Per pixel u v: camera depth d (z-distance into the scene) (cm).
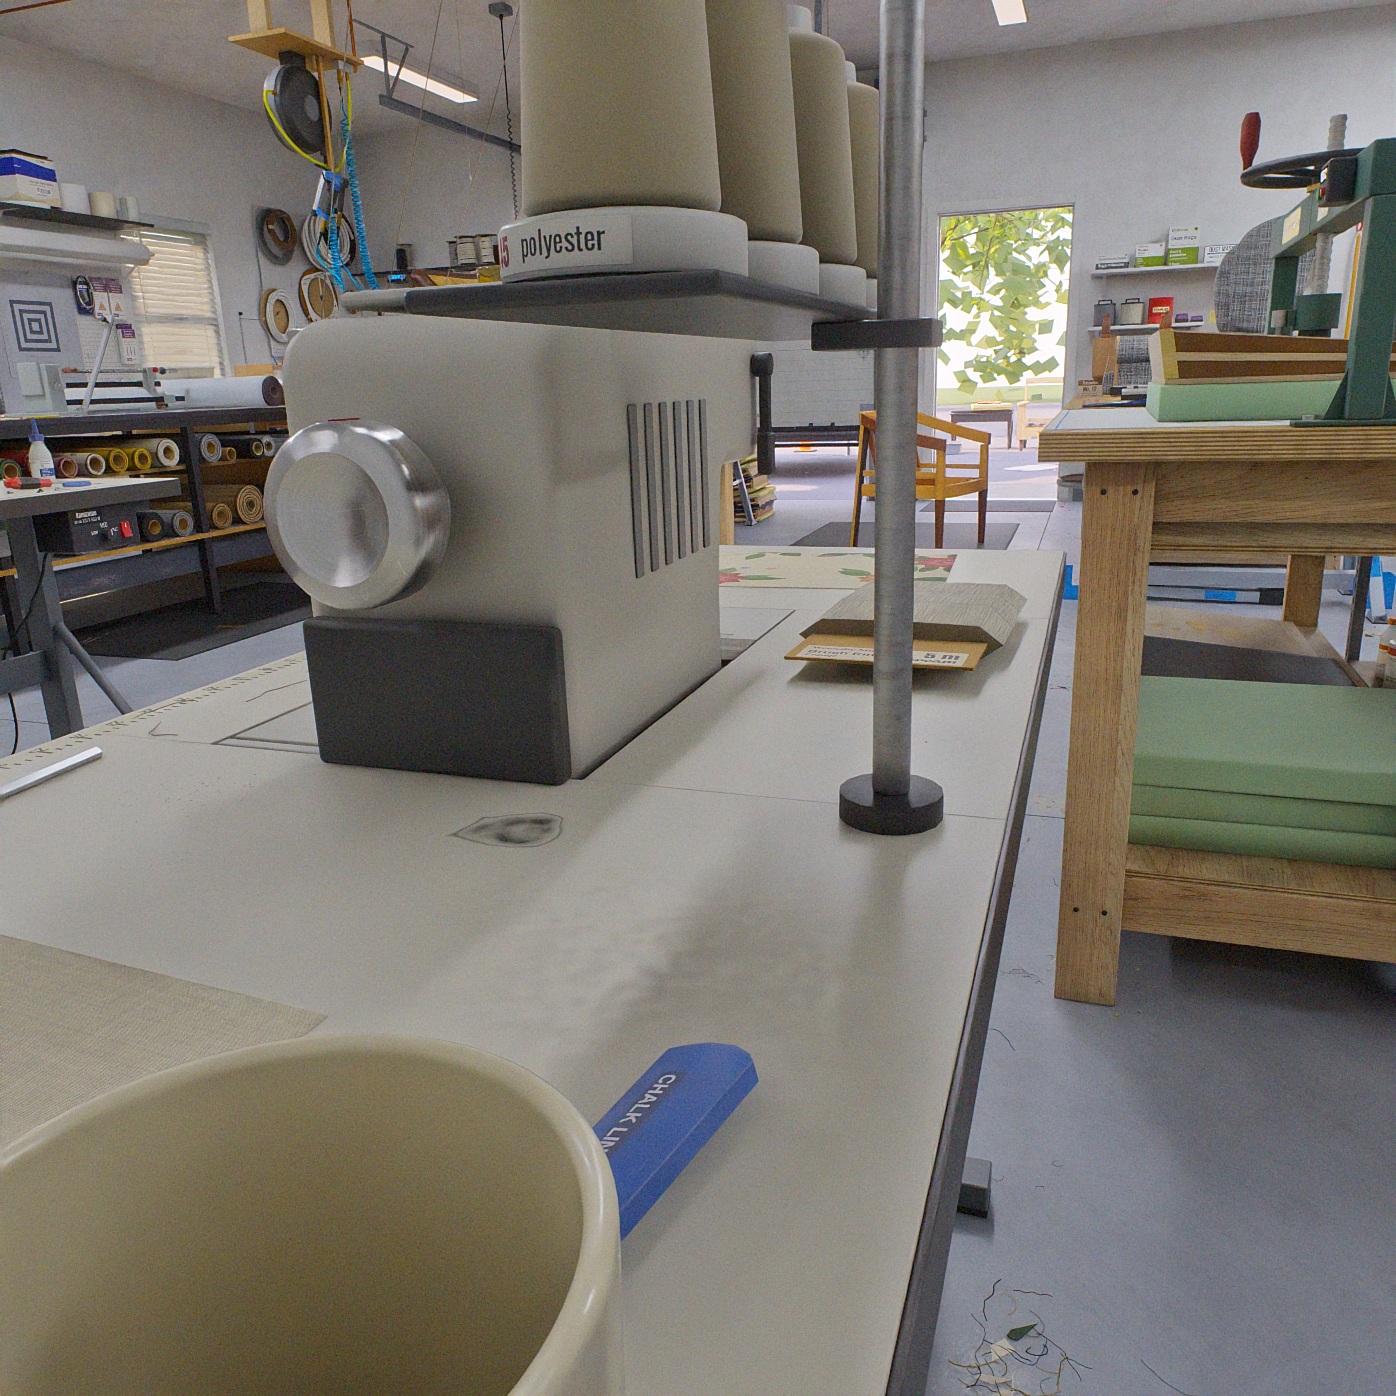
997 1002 169.7
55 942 38.3
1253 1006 166.3
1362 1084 147.6
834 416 835.2
